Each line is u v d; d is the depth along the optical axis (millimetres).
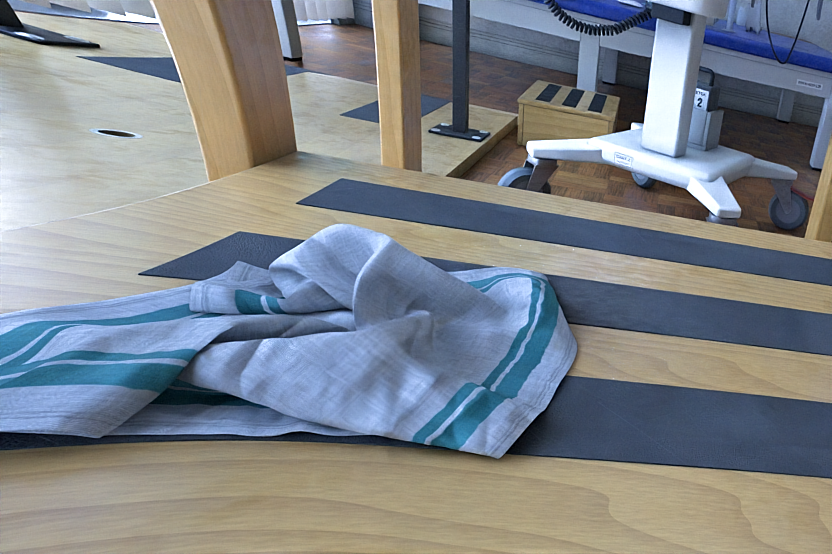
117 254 538
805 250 906
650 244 792
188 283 518
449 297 534
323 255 514
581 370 520
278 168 750
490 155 1958
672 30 1469
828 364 619
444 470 396
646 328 601
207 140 727
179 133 1468
